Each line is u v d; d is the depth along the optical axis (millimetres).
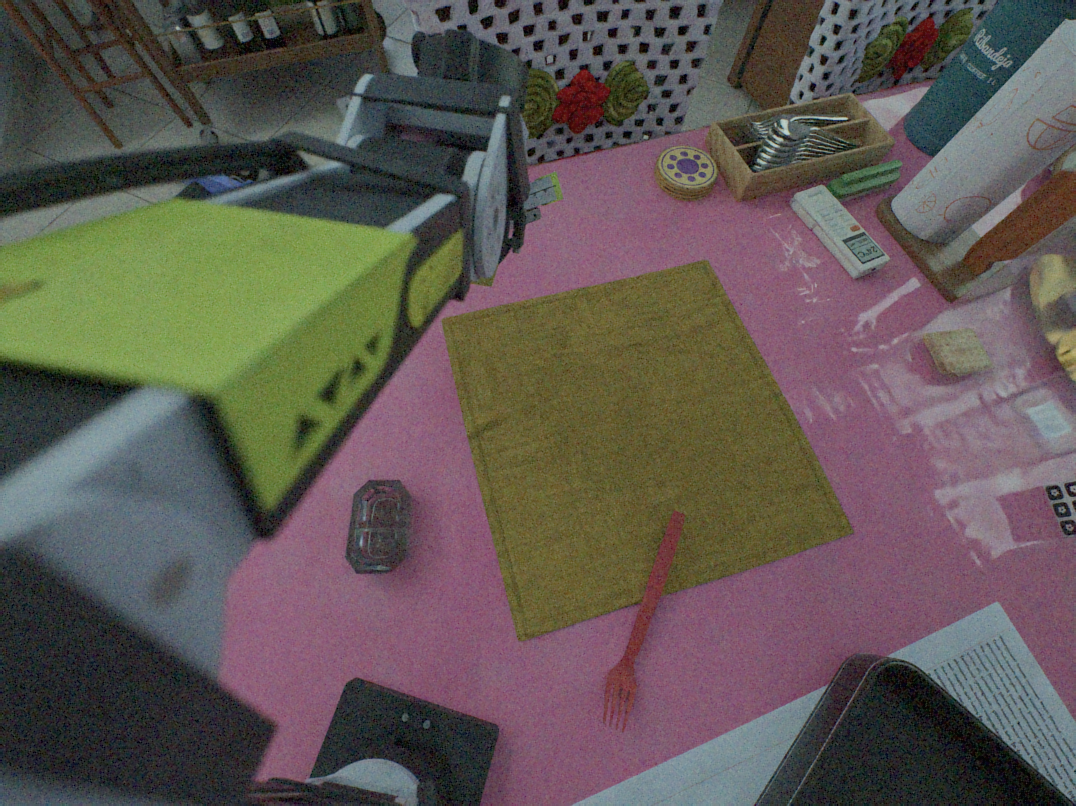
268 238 103
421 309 131
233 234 102
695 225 618
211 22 1443
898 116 712
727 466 486
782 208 636
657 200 631
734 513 467
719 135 629
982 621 435
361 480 469
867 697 404
